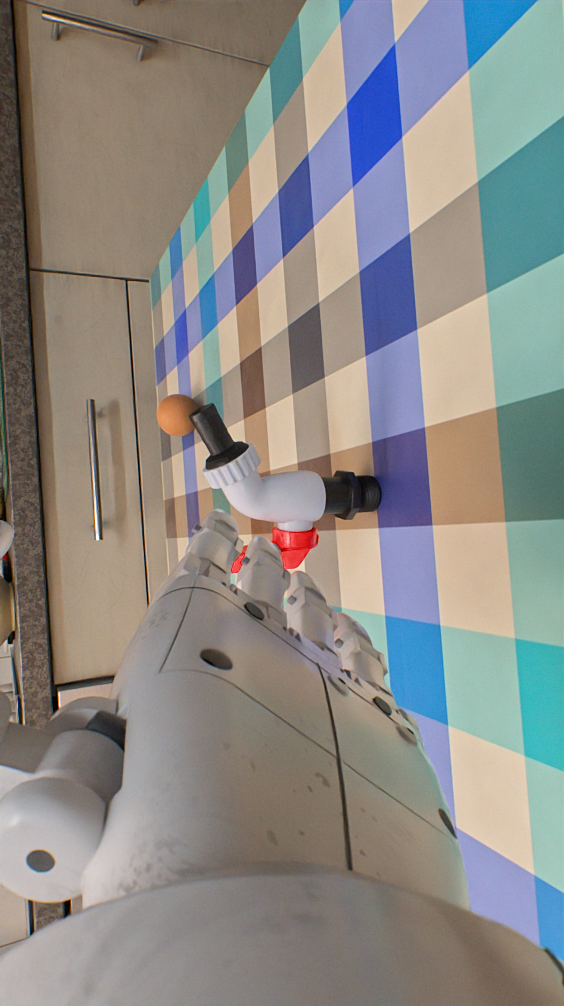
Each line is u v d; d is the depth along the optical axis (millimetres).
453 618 298
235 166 521
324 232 392
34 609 857
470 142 272
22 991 54
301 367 430
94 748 98
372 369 351
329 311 391
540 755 254
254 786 89
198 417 302
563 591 239
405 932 51
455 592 296
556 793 247
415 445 318
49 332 917
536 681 254
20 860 86
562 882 247
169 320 733
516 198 250
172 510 765
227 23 1076
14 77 900
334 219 380
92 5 980
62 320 926
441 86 287
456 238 283
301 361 429
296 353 436
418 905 54
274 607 176
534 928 261
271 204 461
